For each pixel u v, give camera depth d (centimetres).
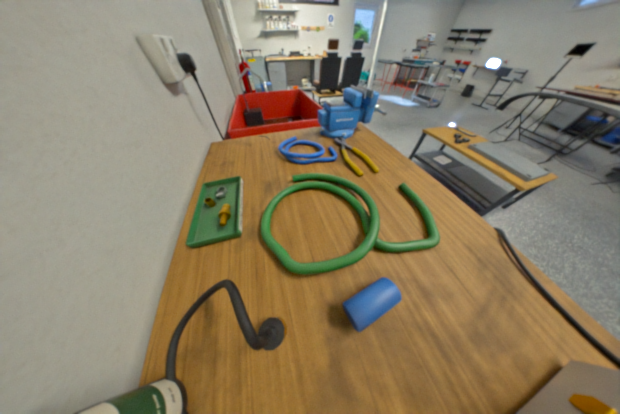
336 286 20.2
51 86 12.4
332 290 19.9
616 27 229.8
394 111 341.7
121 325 14.4
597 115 265.0
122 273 15.9
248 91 184.8
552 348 14.8
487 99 440.1
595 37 245.8
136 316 16.1
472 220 27.2
